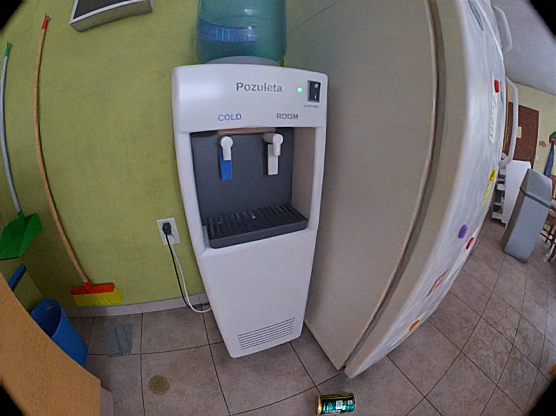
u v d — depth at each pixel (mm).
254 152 478
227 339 562
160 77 494
